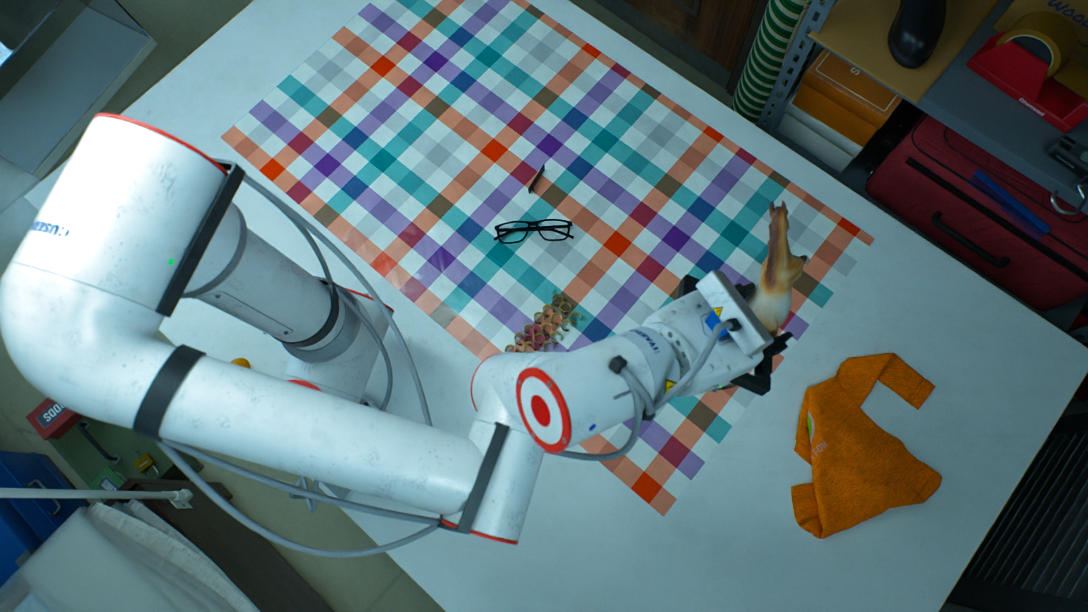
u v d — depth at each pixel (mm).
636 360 601
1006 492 1048
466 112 1286
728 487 1062
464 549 1044
